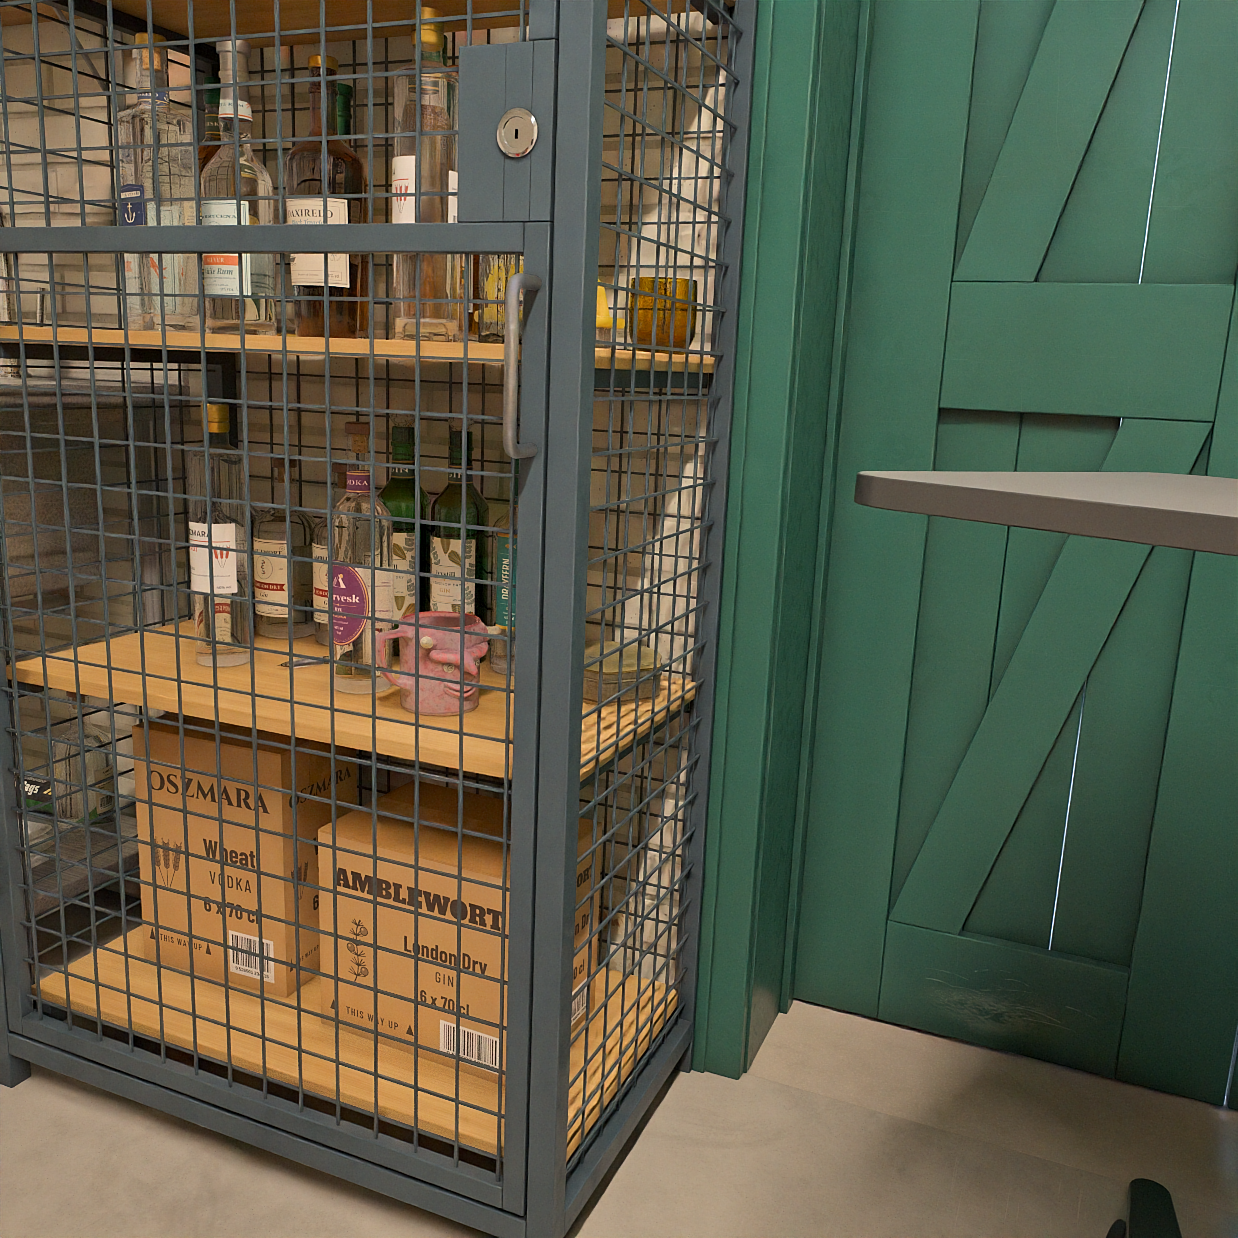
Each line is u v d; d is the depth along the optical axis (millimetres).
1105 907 1529
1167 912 1478
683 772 1494
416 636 1074
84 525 1450
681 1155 1371
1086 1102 1507
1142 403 1381
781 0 1245
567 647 1005
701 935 1493
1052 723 1493
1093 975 1531
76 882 1634
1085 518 562
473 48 936
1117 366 1384
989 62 1398
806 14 1238
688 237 1357
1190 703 1421
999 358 1435
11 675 1364
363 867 1328
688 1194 1307
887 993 1653
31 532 1379
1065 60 1348
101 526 1209
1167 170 1344
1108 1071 1547
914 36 1405
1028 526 583
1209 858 1446
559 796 1037
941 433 1501
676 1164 1355
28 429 1226
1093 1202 1322
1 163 1769
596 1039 1395
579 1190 1194
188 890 1257
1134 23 1314
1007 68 1391
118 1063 1348
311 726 1195
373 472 1060
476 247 968
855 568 1557
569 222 931
